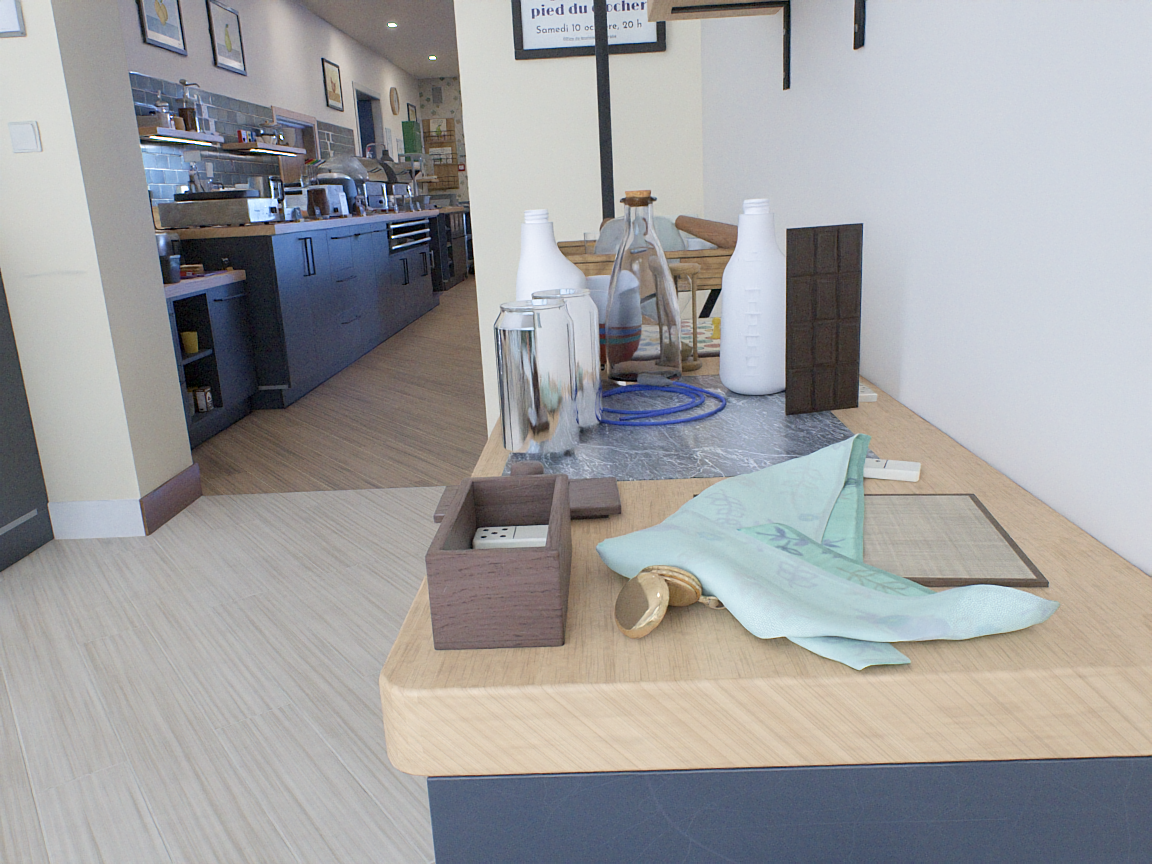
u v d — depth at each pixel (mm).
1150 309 484
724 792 422
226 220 4414
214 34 5564
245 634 2175
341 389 5054
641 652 437
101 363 2761
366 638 2123
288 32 6974
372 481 3332
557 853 432
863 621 437
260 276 4458
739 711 411
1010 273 650
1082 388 558
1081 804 418
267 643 2124
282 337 4533
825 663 418
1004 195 654
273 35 6645
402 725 419
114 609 2354
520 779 423
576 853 432
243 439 4053
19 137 2587
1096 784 415
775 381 939
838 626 425
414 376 5322
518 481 549
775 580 478
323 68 7792
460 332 7014
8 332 2717
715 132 2260
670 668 421
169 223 4425
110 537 2890
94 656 2106
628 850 431
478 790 425
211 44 5565
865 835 425
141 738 1763
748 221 914
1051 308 592
